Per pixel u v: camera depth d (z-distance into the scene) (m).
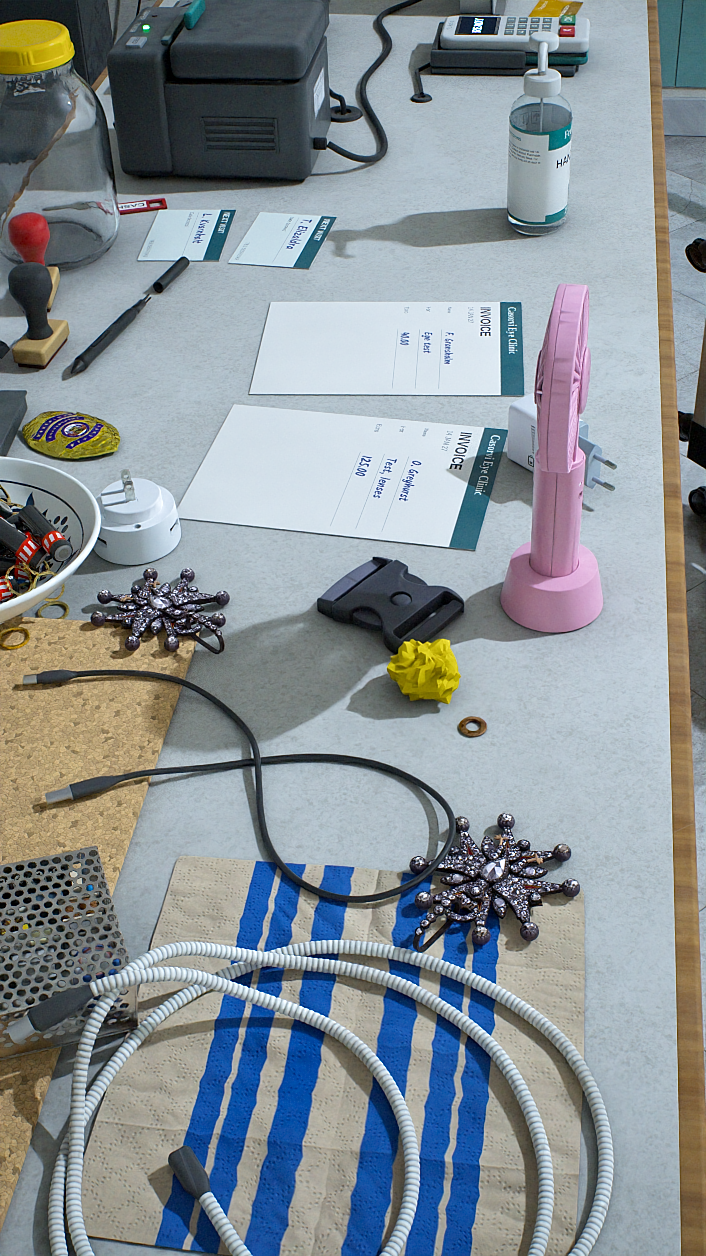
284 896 0.774
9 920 0.748
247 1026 0.710
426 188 1.433
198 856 0.797
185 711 0.885
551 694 0.885
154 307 1.269
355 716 0.877
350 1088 0.685
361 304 1.257
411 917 0.760
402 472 1.065
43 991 0.683
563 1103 0.676
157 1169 0.657
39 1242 0.634
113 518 0.984
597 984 0.726
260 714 0.881
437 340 1.206
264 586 0.973
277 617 0.948
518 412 1.040
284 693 0.894
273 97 1.393
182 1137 0.668
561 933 0.750
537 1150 0.652
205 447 1.100
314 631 0.936
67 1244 0.633
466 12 1.811
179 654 0.917
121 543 0.983
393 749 0.855
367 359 1.187
